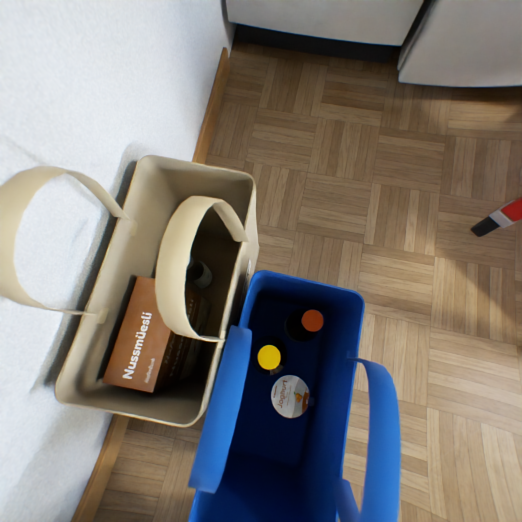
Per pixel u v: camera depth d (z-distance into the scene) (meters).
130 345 0.427
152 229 0.509
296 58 0.846
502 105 0.798
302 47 0.836
